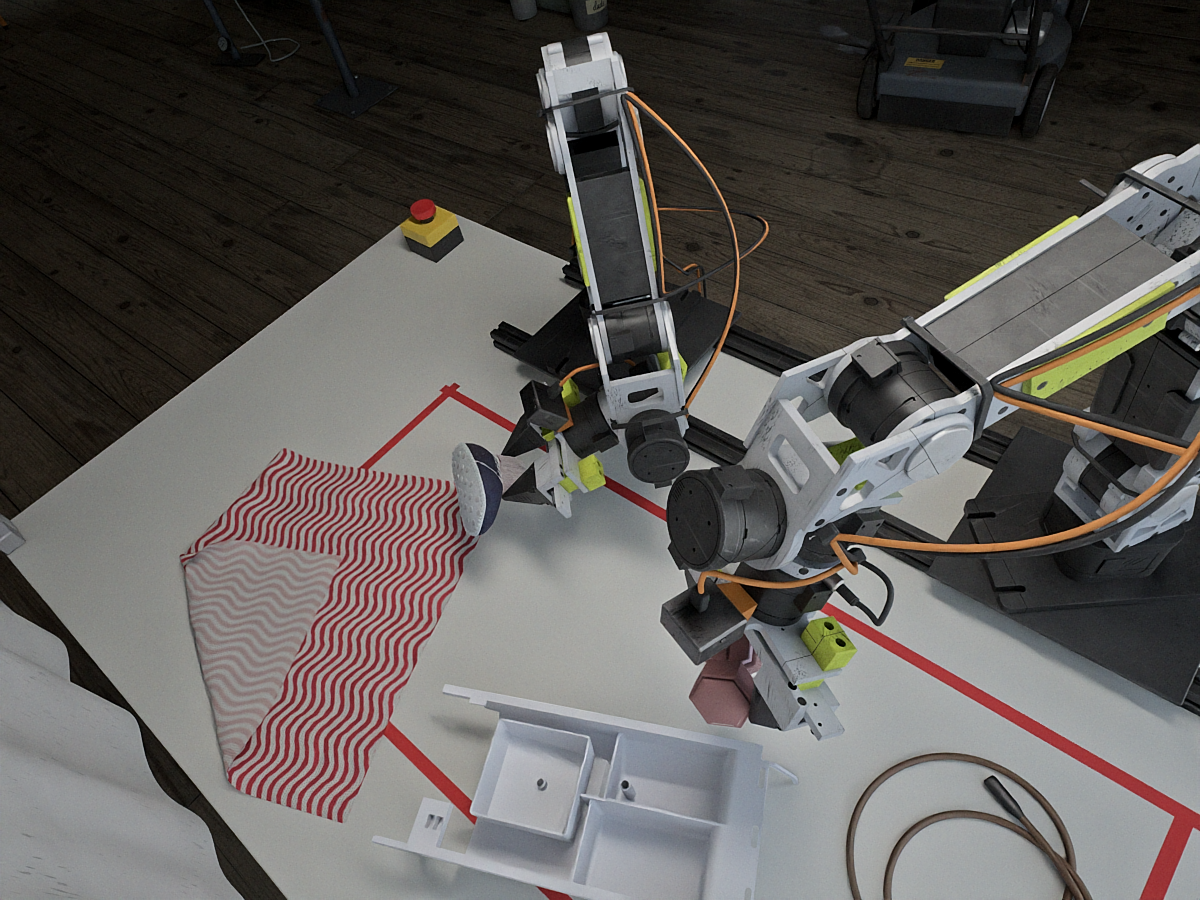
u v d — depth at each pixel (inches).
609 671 32.90
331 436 43.69
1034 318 17.30
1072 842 26.76
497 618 35.23
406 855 29.87
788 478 18.76
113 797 26.67
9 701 27.48
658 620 33.92
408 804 30.98
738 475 18.13
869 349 17.75
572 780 29.65
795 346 83.40
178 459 44.51
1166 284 16.41
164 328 102.93
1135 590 29.63
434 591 36.54
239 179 122.76
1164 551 28.38
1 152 140.68
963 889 26.44
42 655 35.82
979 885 26.44
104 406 95.47
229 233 113.98
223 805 32.18
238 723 33.71
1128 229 18.52
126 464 44.93
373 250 53.58
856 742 29.69
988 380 16.54
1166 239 19.39
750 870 25.27
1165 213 18.57
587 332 41.80
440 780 31.32
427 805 28.42
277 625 36.76
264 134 130.16
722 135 109.02
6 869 18.80
